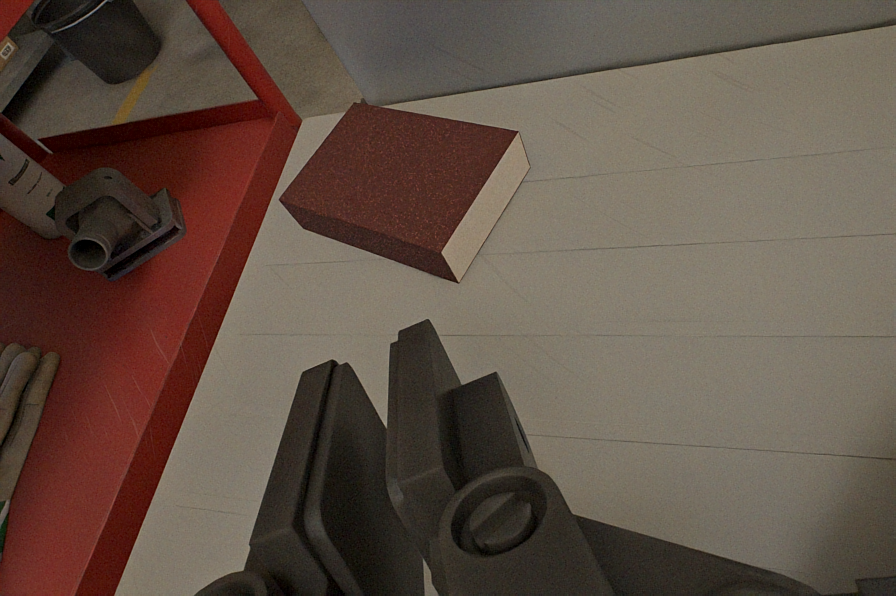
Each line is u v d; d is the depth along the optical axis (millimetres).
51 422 582
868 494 174
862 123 238
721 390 203
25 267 741
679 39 282
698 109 270
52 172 846
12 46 2109
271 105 687
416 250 256
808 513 177
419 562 91
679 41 283
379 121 302
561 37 291
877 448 179
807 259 217
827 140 239
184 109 1750
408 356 86
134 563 245
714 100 269
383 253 281
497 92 322
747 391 200
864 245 213
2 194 685
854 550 169
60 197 608
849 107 244
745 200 238
